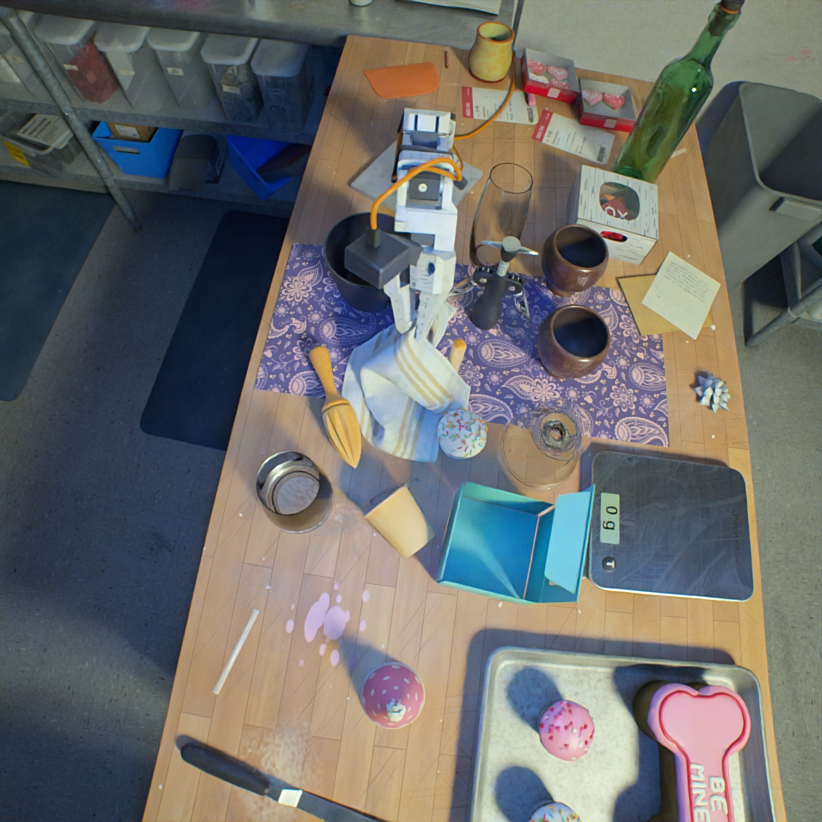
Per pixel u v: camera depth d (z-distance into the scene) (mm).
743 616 580
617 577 579
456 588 580
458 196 789
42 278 1772
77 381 1646
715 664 537
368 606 577
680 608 583
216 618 564
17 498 1494
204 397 1623
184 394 1624
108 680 1321
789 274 1638
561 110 895
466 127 865
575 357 605
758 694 526
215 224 1900
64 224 1866
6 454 1544
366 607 576
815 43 1320
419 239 499
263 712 530
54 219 1874
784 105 1440
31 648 1339
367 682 536
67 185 1962
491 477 637
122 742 1265
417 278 511
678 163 860
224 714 527
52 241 1835
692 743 484
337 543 602
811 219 1267
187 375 1648
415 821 495
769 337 1811
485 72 887
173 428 1583
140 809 1210
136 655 1349
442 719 534
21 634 1351
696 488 621
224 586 578
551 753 486
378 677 528
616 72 1520
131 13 1009
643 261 772
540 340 635
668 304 738
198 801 494
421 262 501
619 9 1349
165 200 1940
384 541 605
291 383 672
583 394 681
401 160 483
